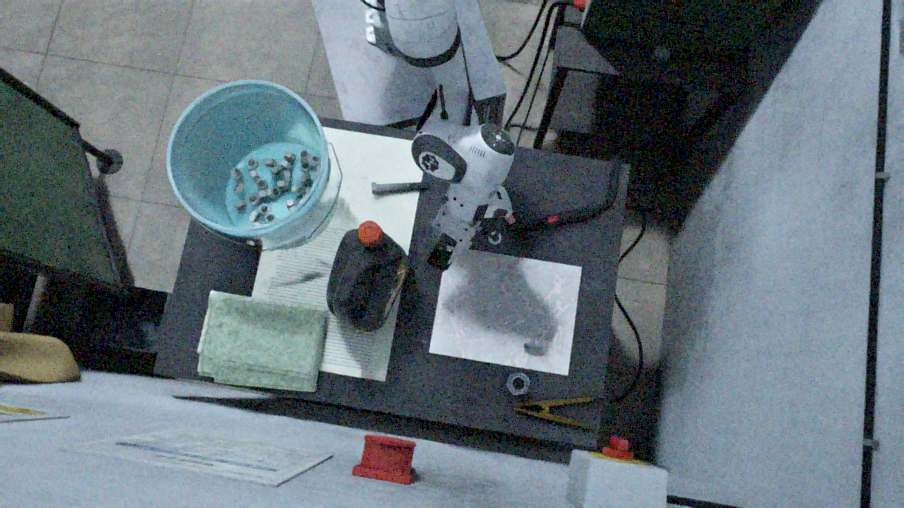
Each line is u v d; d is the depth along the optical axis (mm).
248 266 1525
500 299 1504
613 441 884
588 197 1552
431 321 1499
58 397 1140
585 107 2265
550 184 1559
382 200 1553
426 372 1477
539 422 1455
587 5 1704
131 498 519
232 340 1460
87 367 2153
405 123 1637
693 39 1725
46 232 1744
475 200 1216
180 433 910
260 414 1478
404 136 1583
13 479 516
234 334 1463
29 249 1635
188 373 1479
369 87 1628
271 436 1093
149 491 553
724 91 1780
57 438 733
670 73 1789
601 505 804
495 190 1217
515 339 1486
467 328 1492
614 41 1808
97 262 1969
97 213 2093
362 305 1347
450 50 1062
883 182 1136
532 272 1515
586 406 1461
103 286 1922
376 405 1464
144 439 802
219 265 1526
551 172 1565
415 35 1017
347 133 1585
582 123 2254
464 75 1187
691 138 2113
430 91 1625
